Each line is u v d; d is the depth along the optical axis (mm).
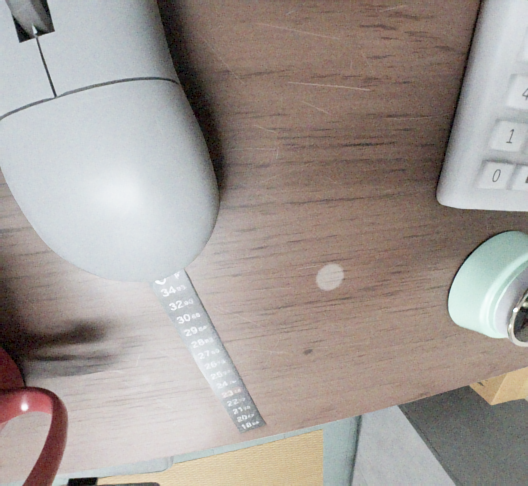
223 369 135
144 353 124
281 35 87
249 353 134
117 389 129
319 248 119
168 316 118
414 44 95
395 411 906
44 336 113
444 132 109
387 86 99
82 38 52
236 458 1301
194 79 88
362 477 1257
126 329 118
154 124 60
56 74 53
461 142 103
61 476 515
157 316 118
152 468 559
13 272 100
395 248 126
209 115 93
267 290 123
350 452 1465
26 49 52
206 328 124
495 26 87
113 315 114
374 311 138
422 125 107
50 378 121
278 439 1304
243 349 133
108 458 147
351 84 97
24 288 104
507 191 111
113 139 57
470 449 723
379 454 1056
